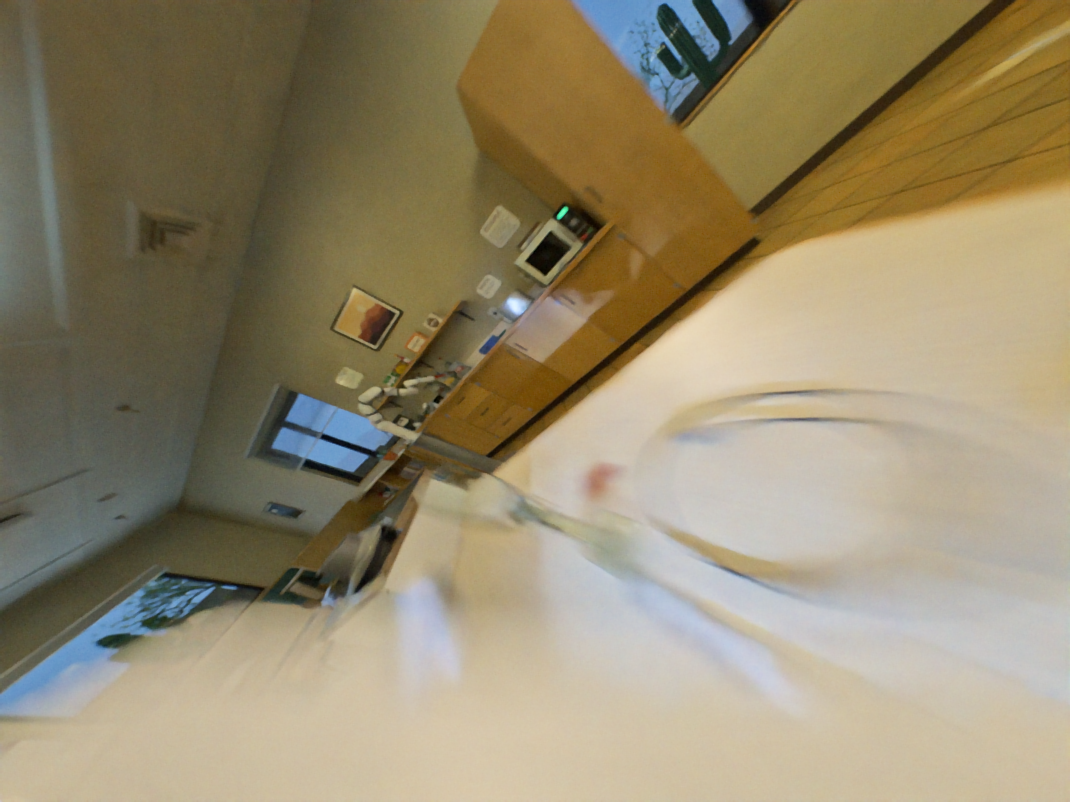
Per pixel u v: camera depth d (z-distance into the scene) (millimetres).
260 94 1489
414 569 854
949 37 1512
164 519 4072
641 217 1569
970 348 141
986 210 182
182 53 1187
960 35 1508
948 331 153
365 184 1850
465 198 1909
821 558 131
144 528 3817
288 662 60
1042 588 89
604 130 1344
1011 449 111
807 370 200
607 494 269
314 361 2672
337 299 2313
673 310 1984
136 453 2669
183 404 2701
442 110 1644
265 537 4552
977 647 90
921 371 150
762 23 1543
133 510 3304
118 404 2141
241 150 1601
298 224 1981
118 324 1740
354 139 1713
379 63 1527
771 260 329
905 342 165
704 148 1775
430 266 2172
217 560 4022
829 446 159
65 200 1207
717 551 165
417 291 2287
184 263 1792
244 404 2979
